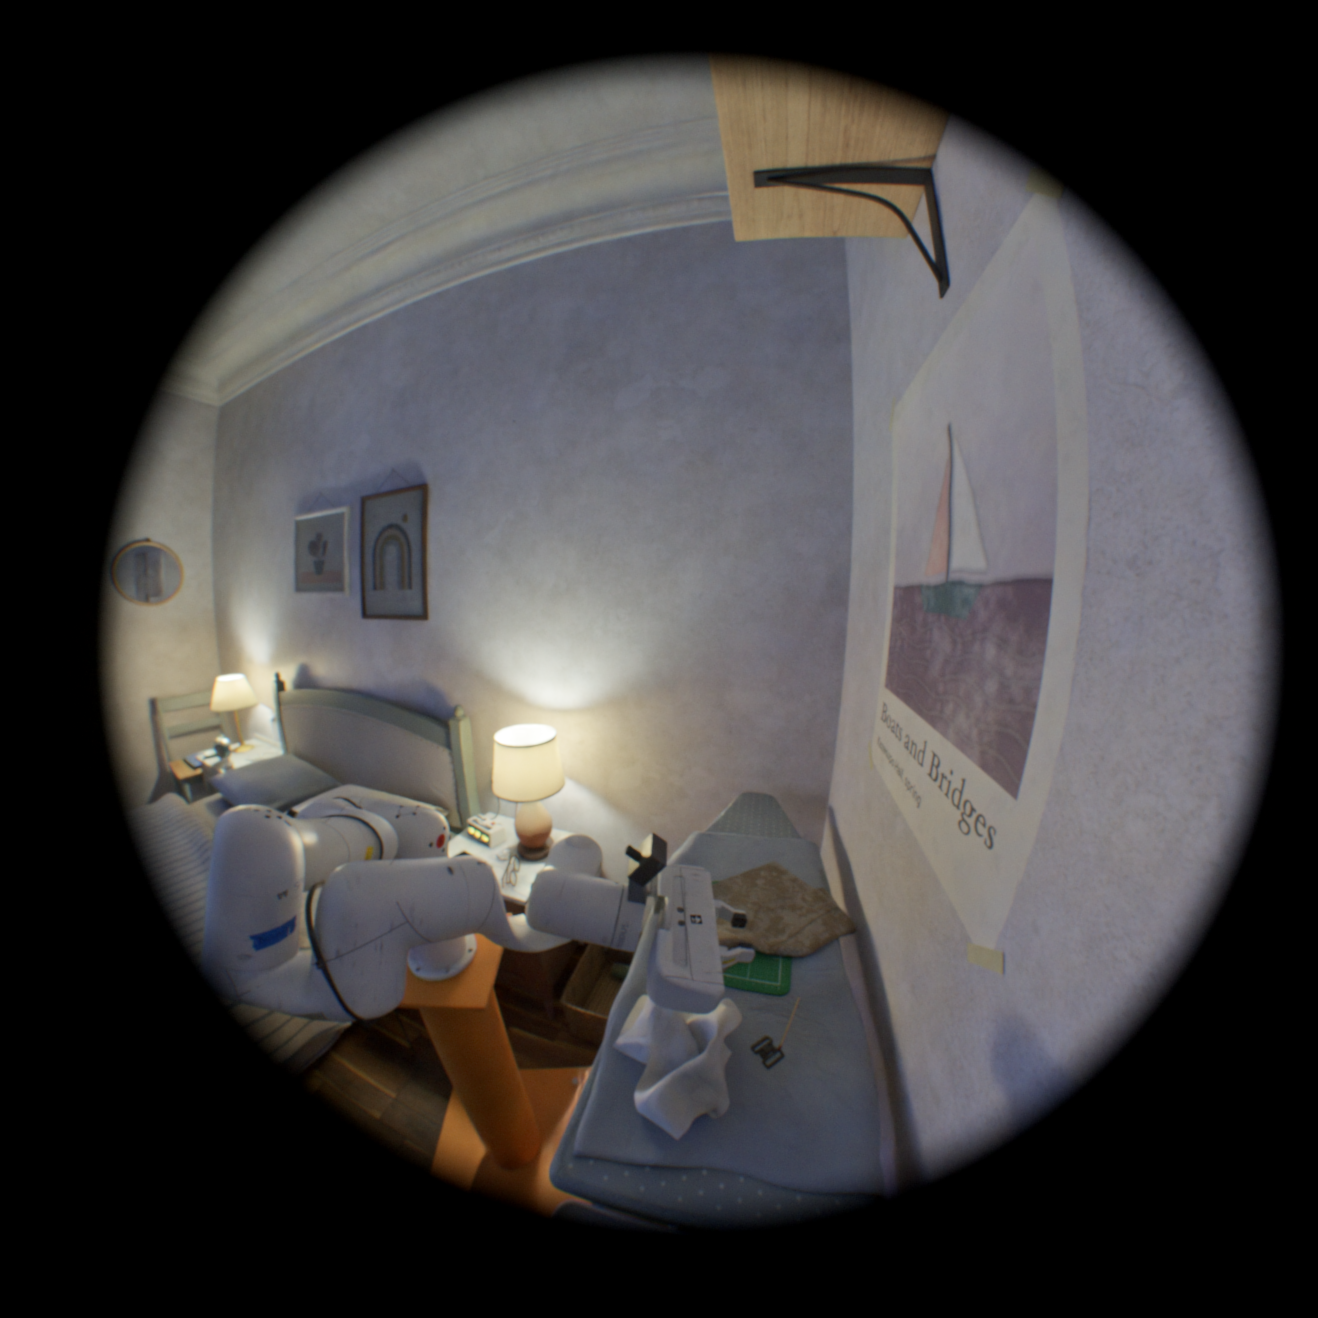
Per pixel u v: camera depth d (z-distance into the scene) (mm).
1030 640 279
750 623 1129
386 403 1317
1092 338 180
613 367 1116
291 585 1564
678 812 1250
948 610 443
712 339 1045
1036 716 264
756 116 308
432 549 1334
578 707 1277
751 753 1175
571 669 1266
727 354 1043
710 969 341
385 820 454
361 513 1380
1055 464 239
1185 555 138
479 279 1171
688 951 359
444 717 1413
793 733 1141
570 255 1092
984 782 331
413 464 1315
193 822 936
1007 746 300
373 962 235
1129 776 168
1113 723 186
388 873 280
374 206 882
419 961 512
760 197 433
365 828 406
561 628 1256
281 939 228
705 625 1157
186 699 1608
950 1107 239
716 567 1130
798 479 1052
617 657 1227
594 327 1111
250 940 206
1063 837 214
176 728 1539
